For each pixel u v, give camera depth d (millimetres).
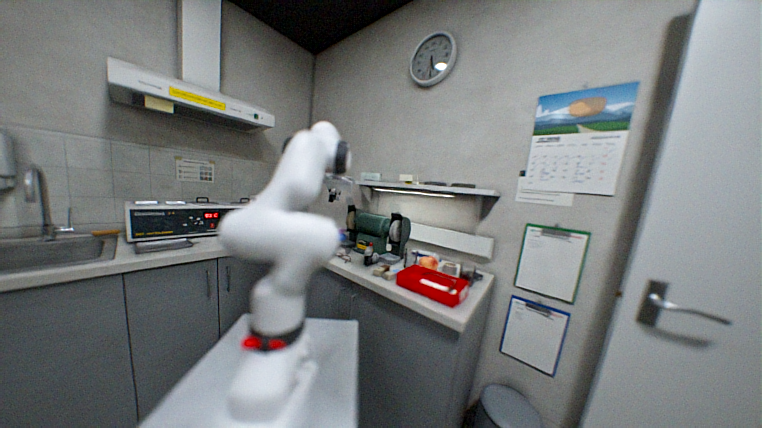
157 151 1234
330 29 1579
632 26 720
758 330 511
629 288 656
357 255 1167
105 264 756
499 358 1059
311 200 505
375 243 1164
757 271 509
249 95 1571
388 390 845
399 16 1332
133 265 805
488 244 1035
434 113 1220
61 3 910
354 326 683
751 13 494
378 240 1174
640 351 645
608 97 767
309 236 399
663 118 689
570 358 878
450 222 1195
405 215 1384
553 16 856
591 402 725
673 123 584
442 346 686
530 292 963
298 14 1457
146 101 936
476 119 1077
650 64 699
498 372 1064
